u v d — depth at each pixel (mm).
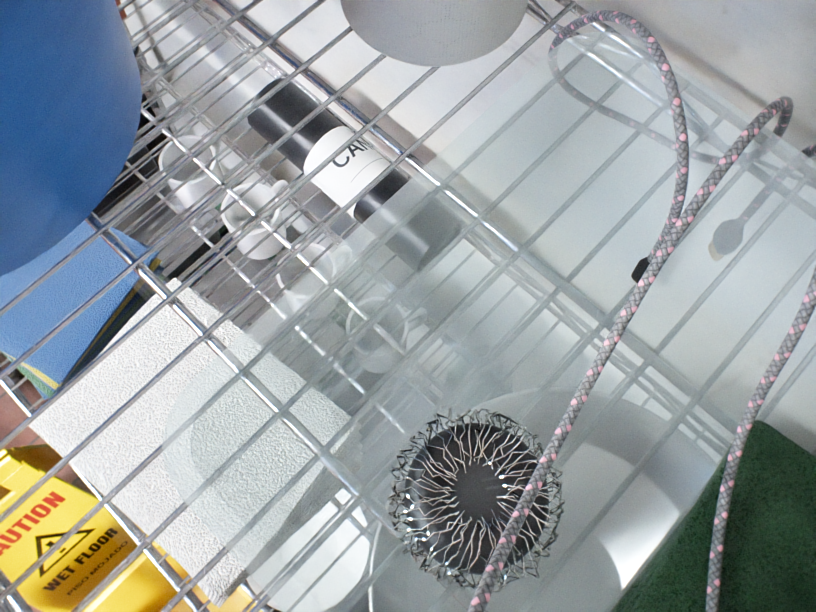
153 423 655
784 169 340
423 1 409
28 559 1574
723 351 712
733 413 779
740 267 608
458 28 429
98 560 1739
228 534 620
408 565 628
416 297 1297
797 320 284
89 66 364
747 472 335
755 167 462
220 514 626
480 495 327
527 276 807
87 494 1591
